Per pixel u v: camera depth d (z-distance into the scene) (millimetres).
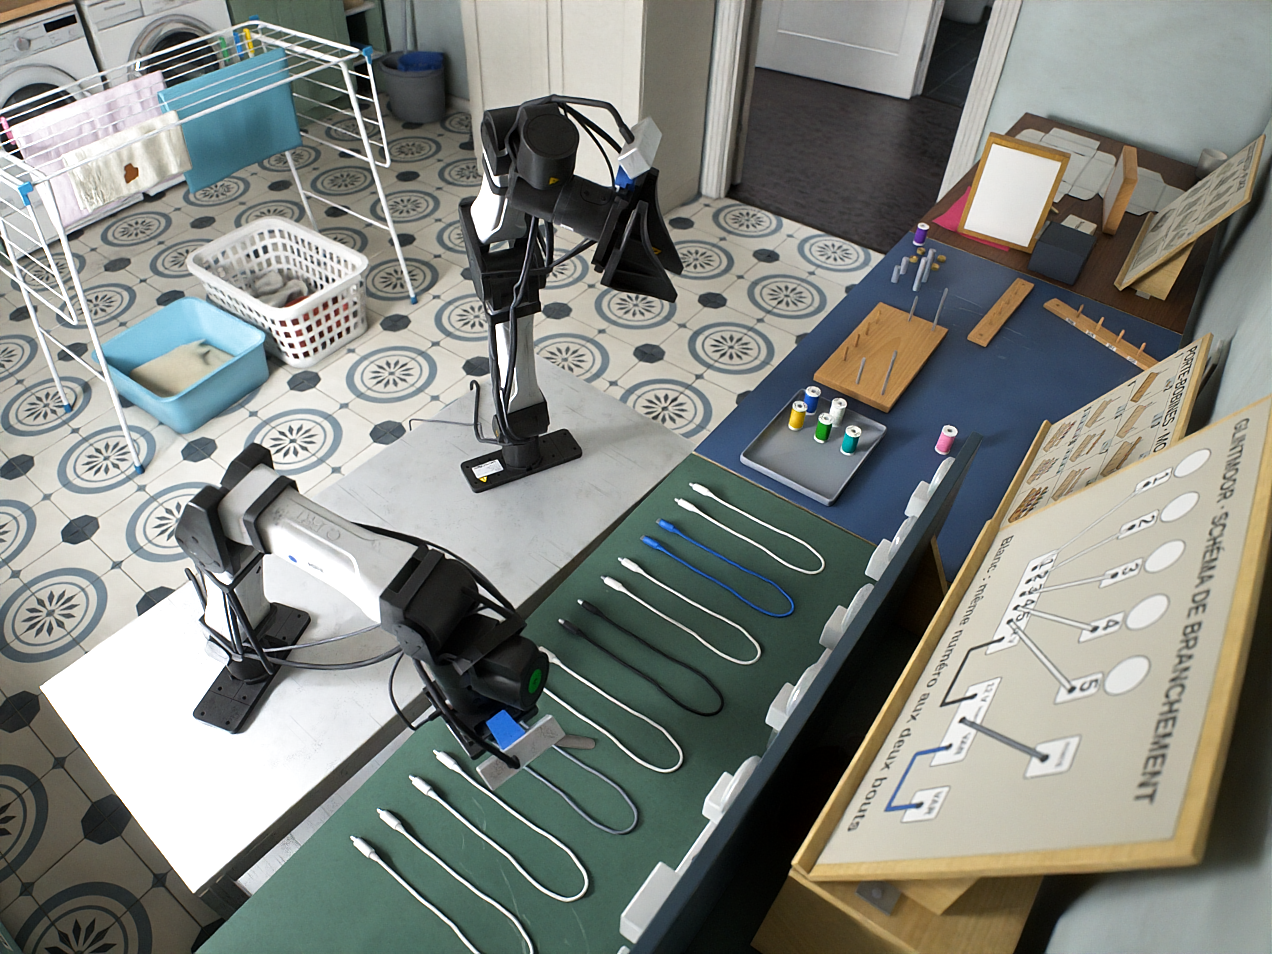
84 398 2563
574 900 882
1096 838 415
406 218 3387
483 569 1244
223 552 778
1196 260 1899
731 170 3559
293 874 888
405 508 1324
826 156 3919
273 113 2361
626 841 932
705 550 1234
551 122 798
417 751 999
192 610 1172
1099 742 474
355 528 750
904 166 3881
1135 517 650
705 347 2829
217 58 3388
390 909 868
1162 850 374
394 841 921
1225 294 1502
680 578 1197
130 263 3123
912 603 1109
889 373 1436
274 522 736
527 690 757
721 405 2623
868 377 1506
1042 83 2544
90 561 2112
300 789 996
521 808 955
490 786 786
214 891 944
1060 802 460
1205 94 2282
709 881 688
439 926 859
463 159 3778
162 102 2103
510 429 1222
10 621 1968
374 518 1307
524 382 1226
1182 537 572
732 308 2996
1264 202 1537
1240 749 456
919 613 1112
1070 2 2358
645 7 2710
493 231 1058
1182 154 2414
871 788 646
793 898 710
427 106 3993
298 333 2662
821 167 3833
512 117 864
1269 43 2107
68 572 2084
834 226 3443
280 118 2387
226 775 1003
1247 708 477
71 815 1642
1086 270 1836
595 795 969
